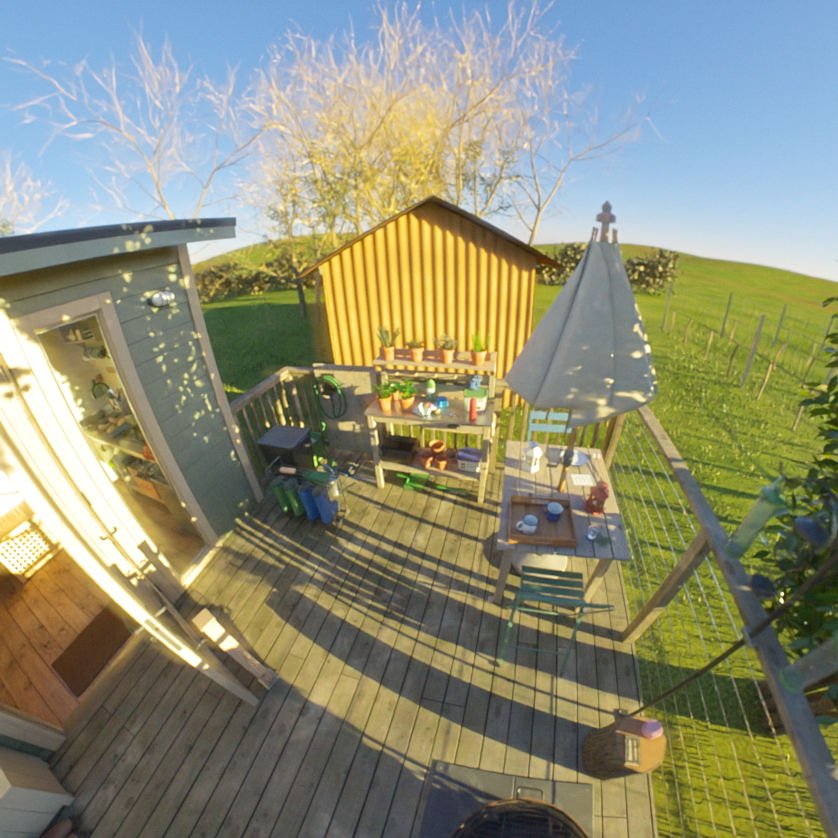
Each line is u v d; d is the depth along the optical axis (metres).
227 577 2.127
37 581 1.767
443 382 2.833
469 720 1.331
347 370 2.971
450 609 1.956
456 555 2.351
